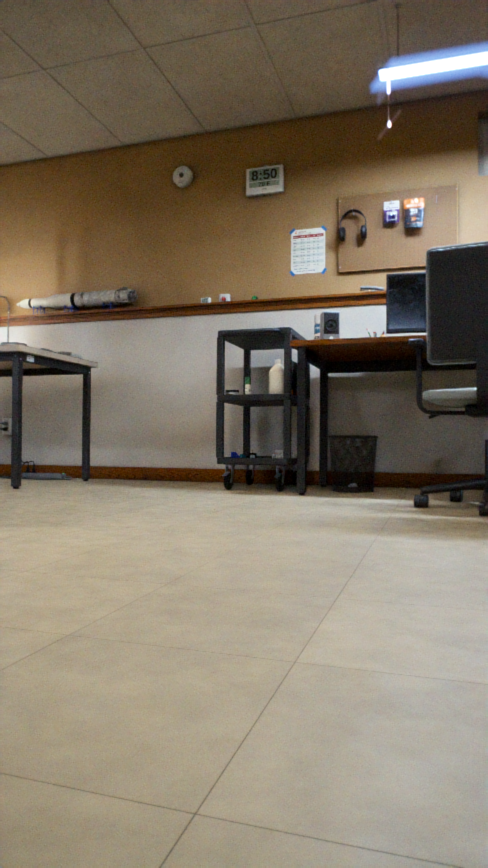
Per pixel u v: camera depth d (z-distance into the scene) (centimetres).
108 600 97.5
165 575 115.9
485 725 55.0
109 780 45.7
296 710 58.0
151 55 321.4
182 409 388.2
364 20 293.2
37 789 44.4
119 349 402.5
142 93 357.1
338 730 54.0
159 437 392.7
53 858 37.0
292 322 367.3
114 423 402.8
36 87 351.2
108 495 283.1
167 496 280.2
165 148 411.3
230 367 378.8
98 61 326.7
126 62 327.5
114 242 421.9
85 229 429.1
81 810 41.9
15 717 56.0
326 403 346.3
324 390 346.7
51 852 37.6
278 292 385.8
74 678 65.4
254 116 381.9
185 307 386.9
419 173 360.7
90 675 66.2
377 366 338.4
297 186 383.1
